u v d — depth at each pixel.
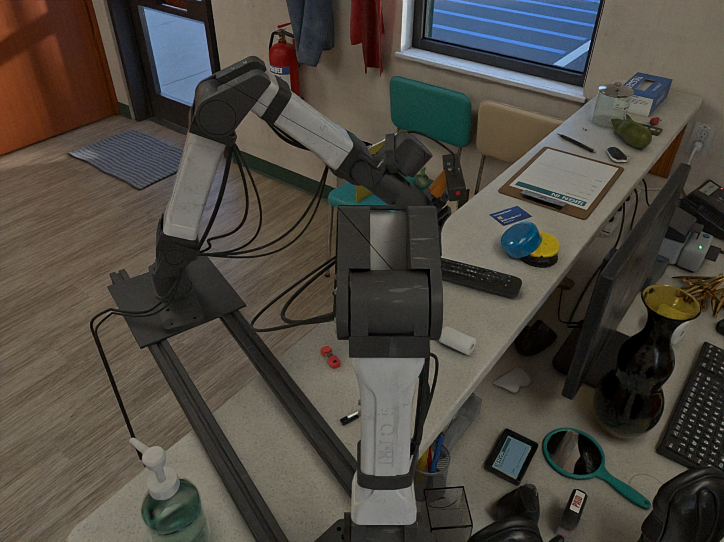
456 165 1.057
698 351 1.481
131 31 4.022
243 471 0.814
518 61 2.454
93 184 3.602
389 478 0.560
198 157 0.924
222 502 0.810
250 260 3.002
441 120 2.613
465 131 2.580
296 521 0.789
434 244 0.518
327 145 0.963
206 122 0.873
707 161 2.113
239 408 0.938
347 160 0.978
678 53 2.004
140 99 4.274
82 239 3.137
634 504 1.149
